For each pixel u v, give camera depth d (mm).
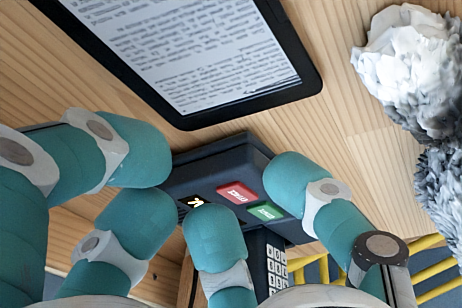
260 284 481
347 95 365
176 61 314
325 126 397
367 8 296
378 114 389
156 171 157
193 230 179
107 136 139
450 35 299
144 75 324
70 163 123
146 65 316
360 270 153
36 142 117
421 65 287
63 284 156
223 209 183
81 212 506
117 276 161
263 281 482
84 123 136
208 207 180
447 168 380
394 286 141
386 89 297
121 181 150
